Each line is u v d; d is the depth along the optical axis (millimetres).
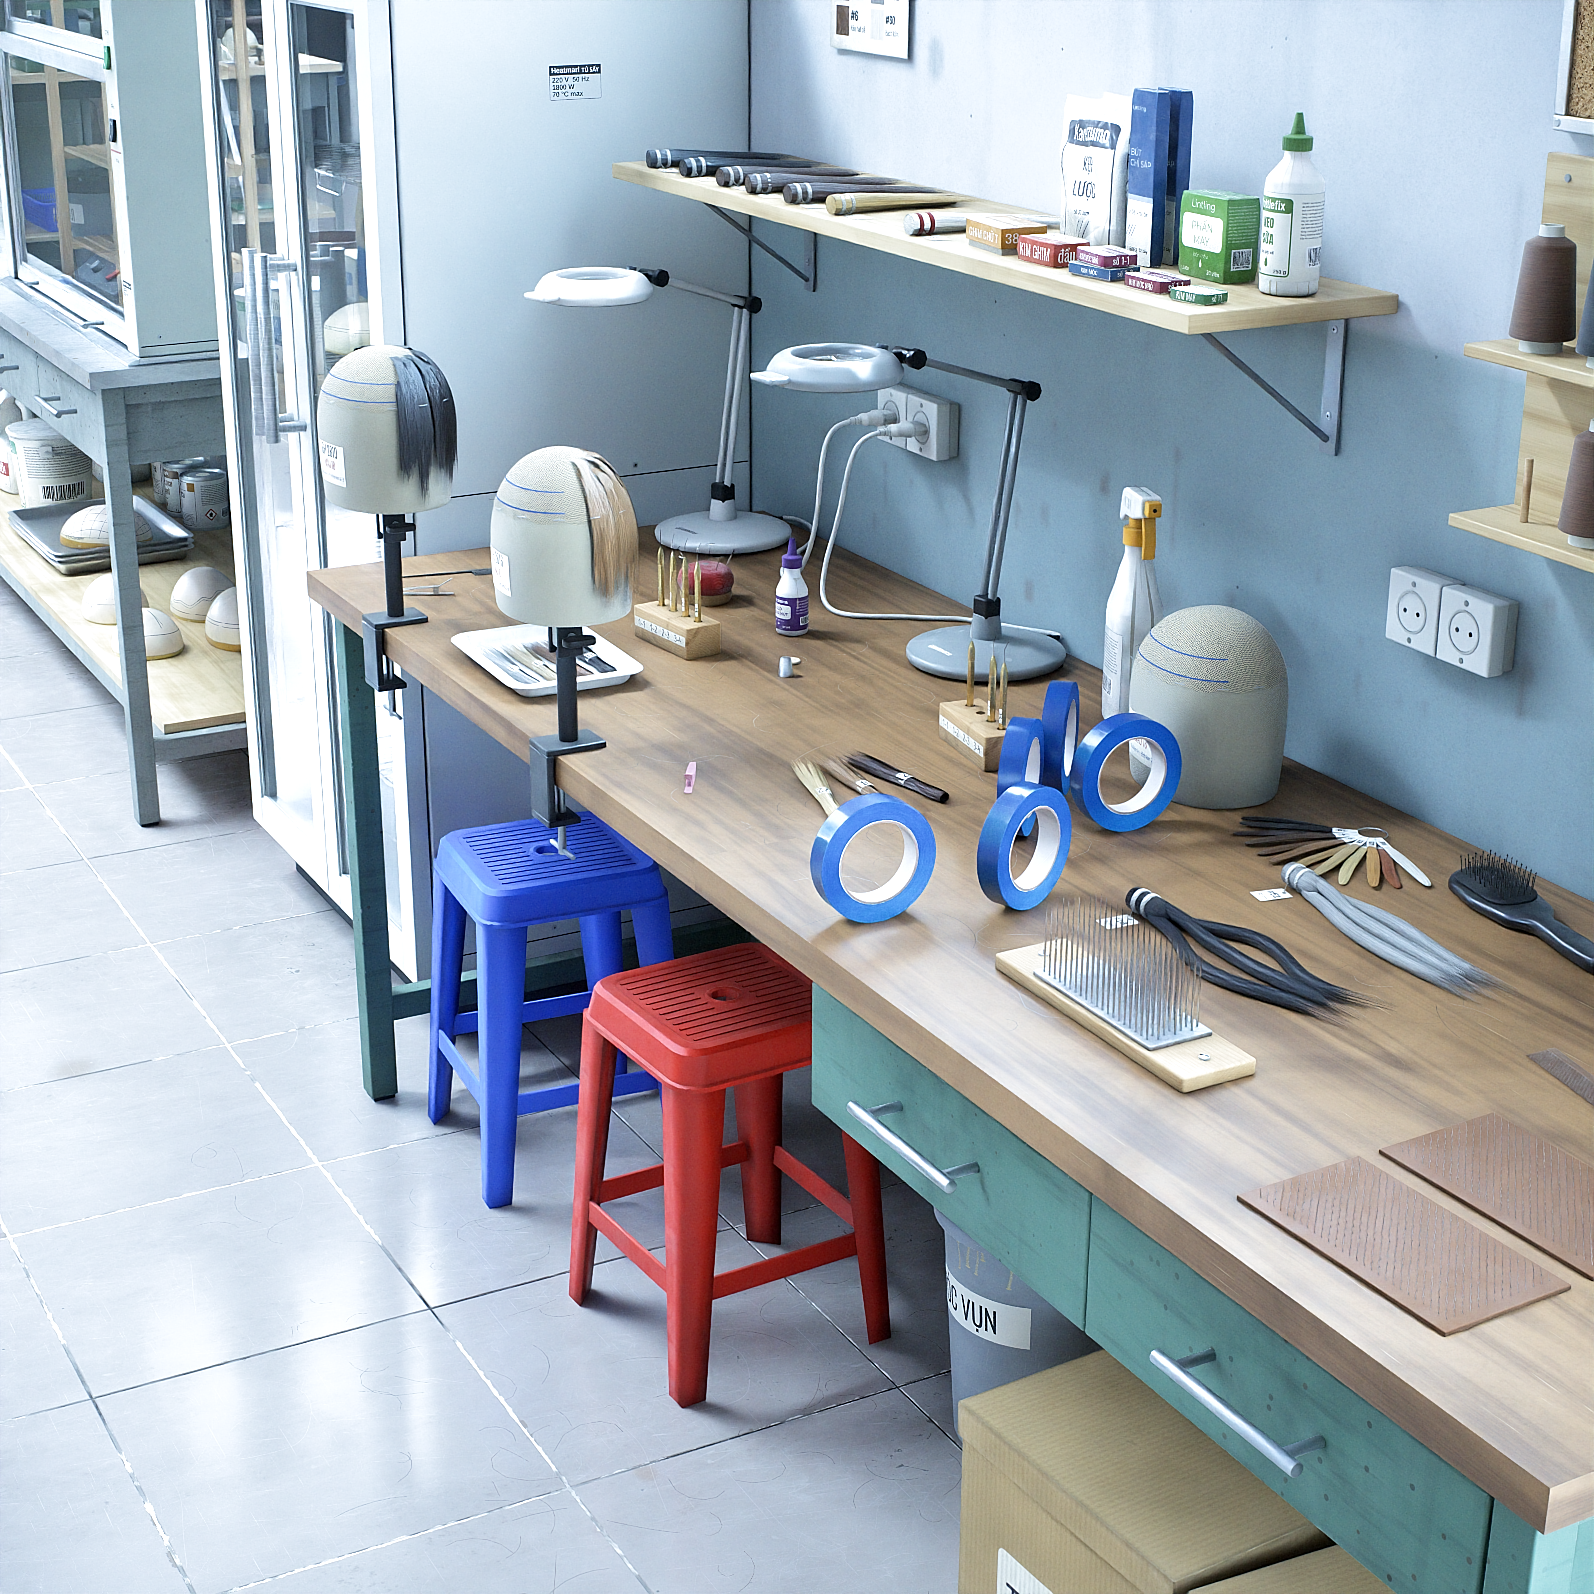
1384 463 2647
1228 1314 1928
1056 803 2441
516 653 3147
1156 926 2399
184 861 4629
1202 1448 2527
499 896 3364
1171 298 2536
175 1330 3193
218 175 4109
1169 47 2840
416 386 3141
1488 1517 1702
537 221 3600
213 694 4944
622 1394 3070
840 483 3658
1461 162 2476
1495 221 2450
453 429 3195
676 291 3735
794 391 3732
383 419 3133
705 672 3119
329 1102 3765
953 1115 2248
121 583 4618
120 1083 3817
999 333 3236
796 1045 2996
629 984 3103
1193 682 2655
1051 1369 2657
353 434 3150
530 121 3549
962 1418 2602
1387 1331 1764
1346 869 2531
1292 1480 1890
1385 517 2659
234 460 4280
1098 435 3085
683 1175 2962
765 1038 2974
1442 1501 1739
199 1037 3962
